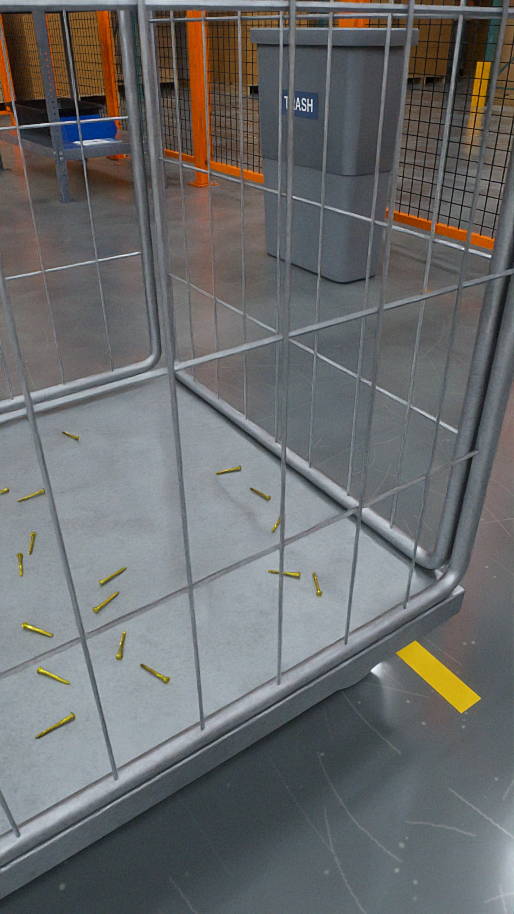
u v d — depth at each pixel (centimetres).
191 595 50.4
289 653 70.2
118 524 88.3
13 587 78.4
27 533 86.8
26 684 66.9
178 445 42.7
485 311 60.1
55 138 315.0
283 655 69.9
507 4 41.3
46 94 304.9
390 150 206.8
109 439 106.2
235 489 94.8
